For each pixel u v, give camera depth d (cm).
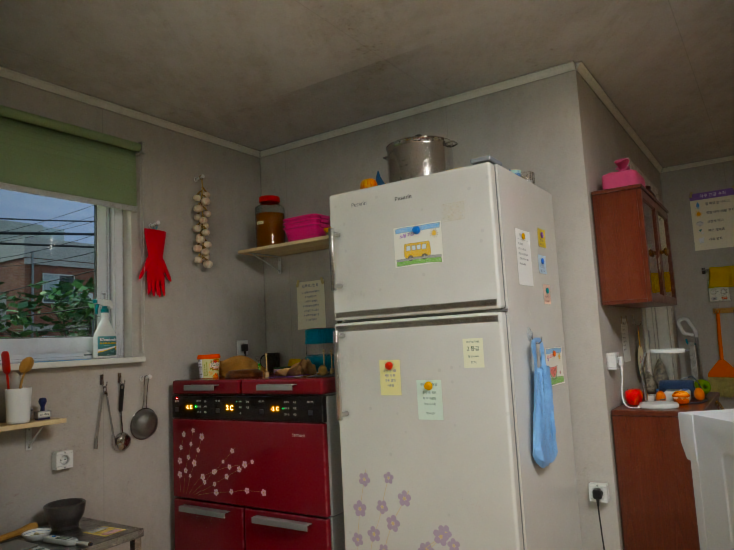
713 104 336.1
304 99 300.1
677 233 457.5
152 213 307.2
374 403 232.8
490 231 211.5
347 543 235.4
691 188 454.3
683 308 452.1
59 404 257.9
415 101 309.9
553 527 228.1
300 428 254.1
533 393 225.3
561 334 261.8
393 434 227.4
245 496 268.4
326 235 311.3
